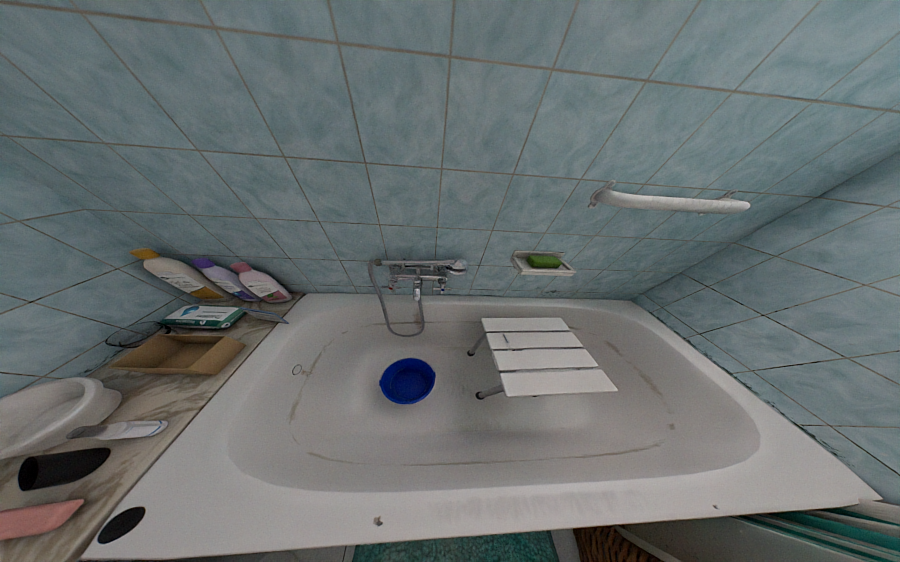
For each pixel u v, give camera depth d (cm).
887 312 35.6
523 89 27.4
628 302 78.2
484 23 22.7
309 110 28.8
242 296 60.7
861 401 37.4
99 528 27.1
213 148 32.5
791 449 39.9
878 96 28.8
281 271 60.1
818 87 27.9
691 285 62.2
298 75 25.8
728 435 45.3
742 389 50.2
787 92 28.2
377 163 35.0
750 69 26.2
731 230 50.0
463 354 93.9
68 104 27.7
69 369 40.3
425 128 30.9
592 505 31.5
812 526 32.5
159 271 48.9
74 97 27.1
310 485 32.3
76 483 29.6
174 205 41.0
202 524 27.4
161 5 21.3
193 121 29.5
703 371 54.4
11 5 21.1
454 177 37.4
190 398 40.0
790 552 28.4
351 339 79.7
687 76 26.7
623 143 33.2
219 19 22.1
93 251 42.6
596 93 27.9
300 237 48.9
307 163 34.8
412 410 72.6
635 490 33.3
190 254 53.1
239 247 51.3
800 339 43.7
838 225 40.1
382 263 50.1
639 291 74.8
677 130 31.8
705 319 58.8
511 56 24.8
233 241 49.6
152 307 52.1
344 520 28.5
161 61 24.6
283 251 52.9
